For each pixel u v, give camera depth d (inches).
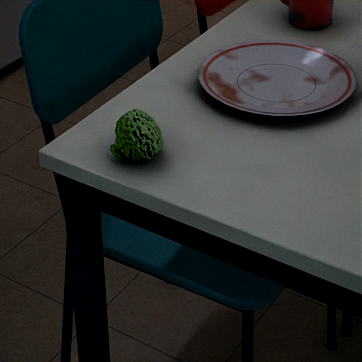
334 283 40.01
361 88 53.16
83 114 107.79
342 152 47.23
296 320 78.01
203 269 56.41
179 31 127.59
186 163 46.30
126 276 82.83
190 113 50.63
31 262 84.49
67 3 55.71
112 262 84.51
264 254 41.57
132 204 46.60
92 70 59.17
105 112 50.68
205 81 52.31
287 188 44.43
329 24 60.74
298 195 43.93
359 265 39.48
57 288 81.41
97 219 50.58
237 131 49.00
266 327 77.27
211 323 77.65
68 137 48.41
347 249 40.41
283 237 41.12
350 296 41.13
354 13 62.27
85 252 50.88
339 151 47.32
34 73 54.04
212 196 43.83
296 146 47.72
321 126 49.47
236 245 43.71
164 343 75.61
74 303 54.21
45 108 55.52
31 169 97.74
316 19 59.46
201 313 78.70
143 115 45.21
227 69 54.40
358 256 40.00
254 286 55.07
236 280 55.54
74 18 56.57
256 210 42.87
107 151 47.24
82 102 58.79
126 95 52.36
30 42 53.26
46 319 78.02
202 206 43.13
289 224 41.95
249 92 52.16
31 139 102.95
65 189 48.93
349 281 39.41
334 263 39.58
